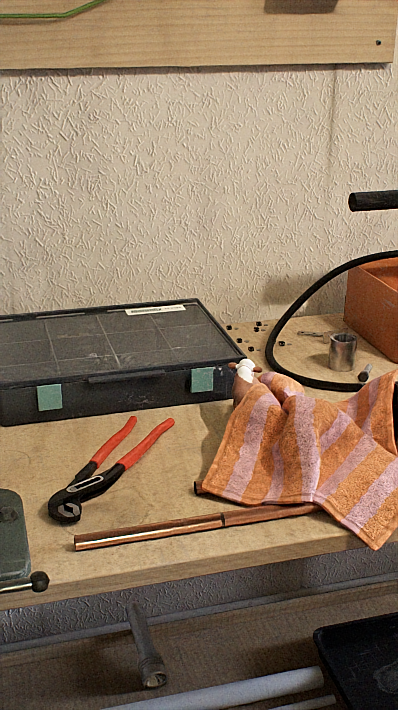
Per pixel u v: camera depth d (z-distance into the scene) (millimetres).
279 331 1290
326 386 1150
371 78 1331
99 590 787
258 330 1366
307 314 1470
